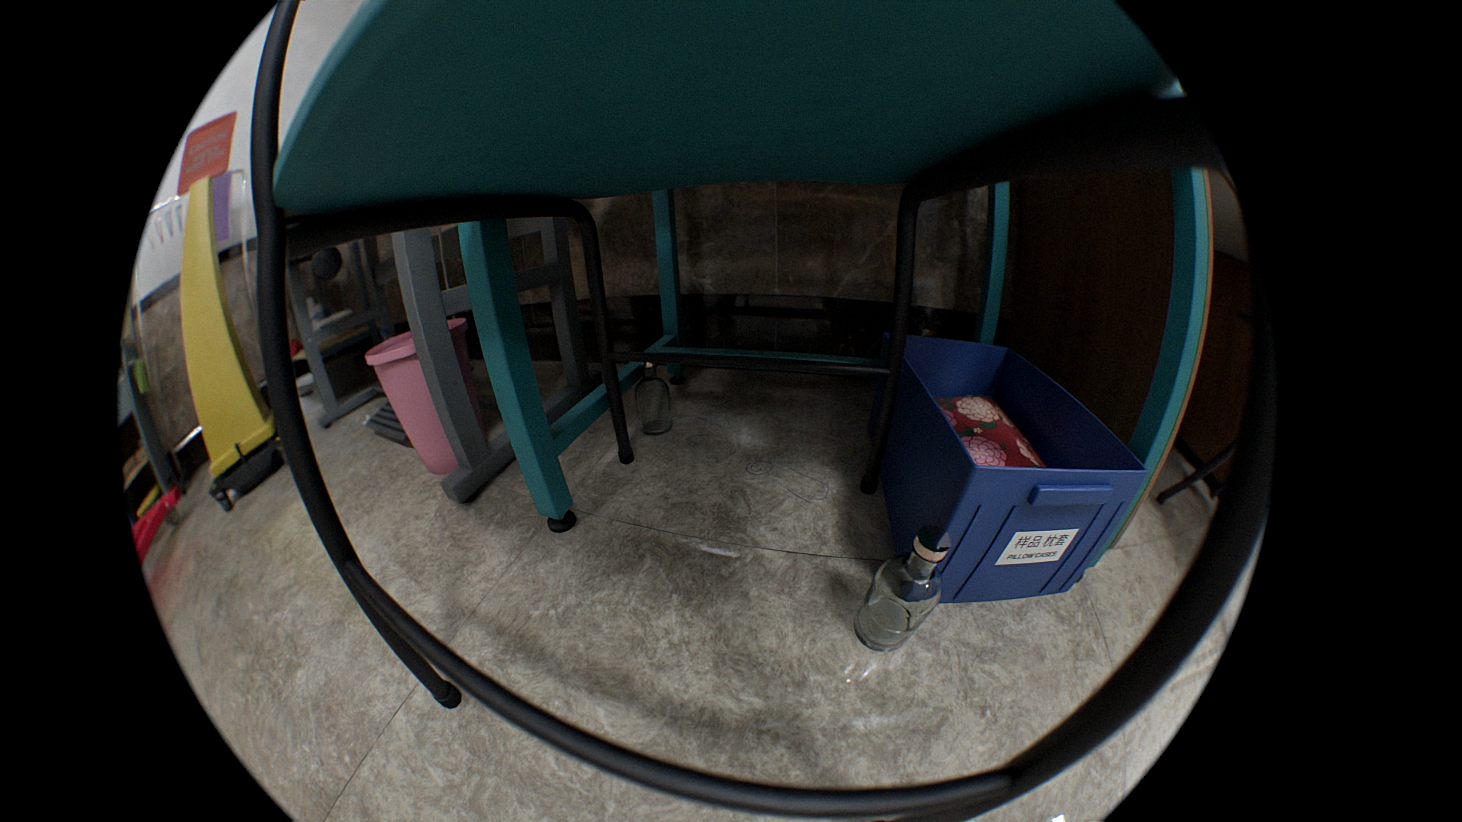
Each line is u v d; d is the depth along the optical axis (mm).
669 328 819
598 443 652
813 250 755
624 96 107
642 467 578
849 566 366
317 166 58
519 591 351
